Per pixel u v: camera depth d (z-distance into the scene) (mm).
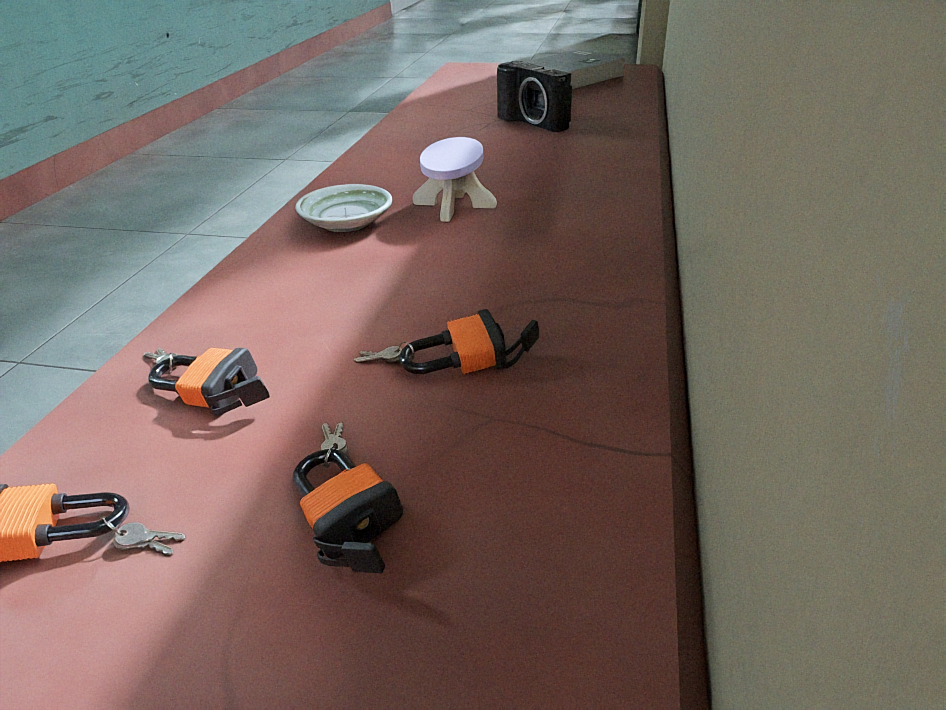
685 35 798
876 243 154
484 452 405
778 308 238
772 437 230
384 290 575
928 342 124
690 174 590
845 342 168
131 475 399
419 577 333
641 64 1262
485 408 440
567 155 848
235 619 317
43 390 1237
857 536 149
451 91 1138
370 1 4429
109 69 2269
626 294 556
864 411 152
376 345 505
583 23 4353
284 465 402
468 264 610
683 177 655
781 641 198
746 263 303
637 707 277
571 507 367
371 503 341
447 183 687
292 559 344
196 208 1946
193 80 2712
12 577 341
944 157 125
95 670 298
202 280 601
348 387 463
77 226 1866
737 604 258
